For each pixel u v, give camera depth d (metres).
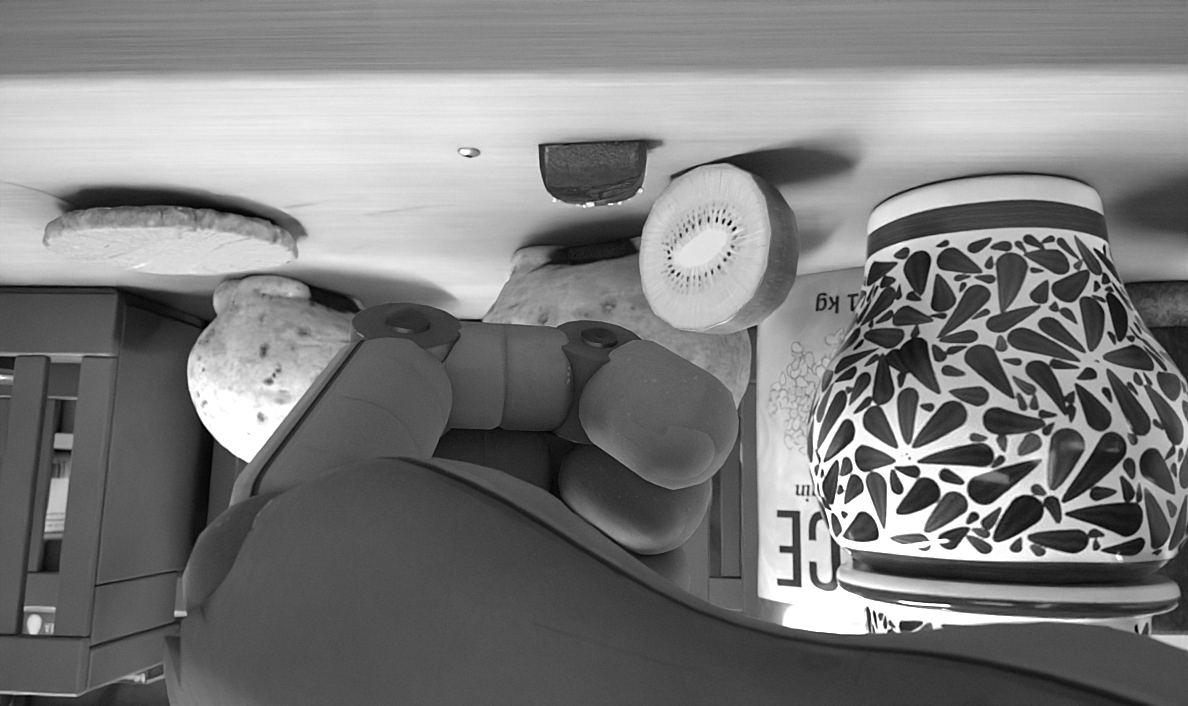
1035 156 0.282
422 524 0.061
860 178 0.305
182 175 0.313
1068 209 0.294
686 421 0.099
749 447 0.561
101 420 0.488
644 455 0.101
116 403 0.497
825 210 0.341
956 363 0.273
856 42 0.232
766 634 0.058
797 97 0.242
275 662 0.058
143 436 0.524
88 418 0.488
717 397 0.102
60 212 0.360
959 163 0.289
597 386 0.105
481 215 0.355
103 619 0.486
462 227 0.372
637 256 0.368
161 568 0.545
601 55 0.235
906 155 0.283
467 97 0.245
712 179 0.289
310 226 0.375
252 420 0.448
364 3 0.240
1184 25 0.228
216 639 0.062
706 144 0.276
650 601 0.059
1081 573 0.265
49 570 2.480
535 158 0.291
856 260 0.417
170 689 0.068
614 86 0.237
